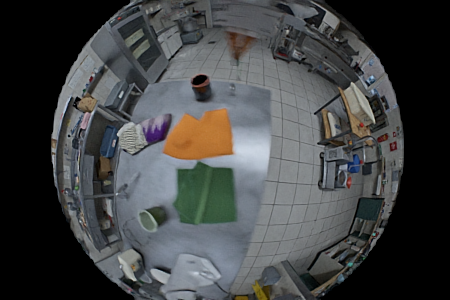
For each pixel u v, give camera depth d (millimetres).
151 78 1268
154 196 323
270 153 1261
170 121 368
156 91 425
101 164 799
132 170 342
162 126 342
